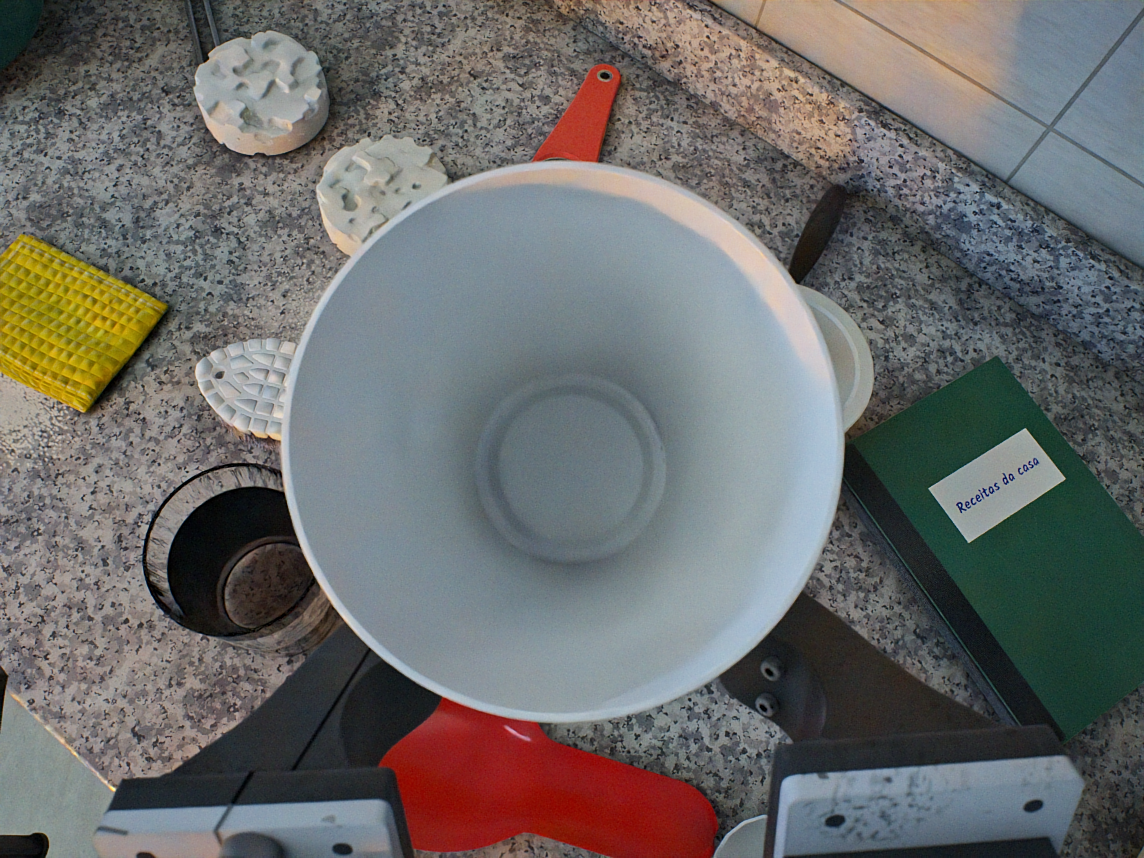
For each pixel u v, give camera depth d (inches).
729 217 5.81
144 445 21.54
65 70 25.72
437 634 6.40
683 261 6.67
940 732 5.34
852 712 6.01
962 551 21.56
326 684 6.56
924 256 25.57
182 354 22.54
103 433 21.57
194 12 26.94
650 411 10.24
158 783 5.33
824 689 6.22
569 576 9.54
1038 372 24.37
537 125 26.26
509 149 25.84
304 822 5.05
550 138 25.57
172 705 19.32
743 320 6.66
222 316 23.04
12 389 21.79
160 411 21.91
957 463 22.47
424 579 7.17
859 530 22.17
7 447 21.22
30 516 20.65
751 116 26.27
